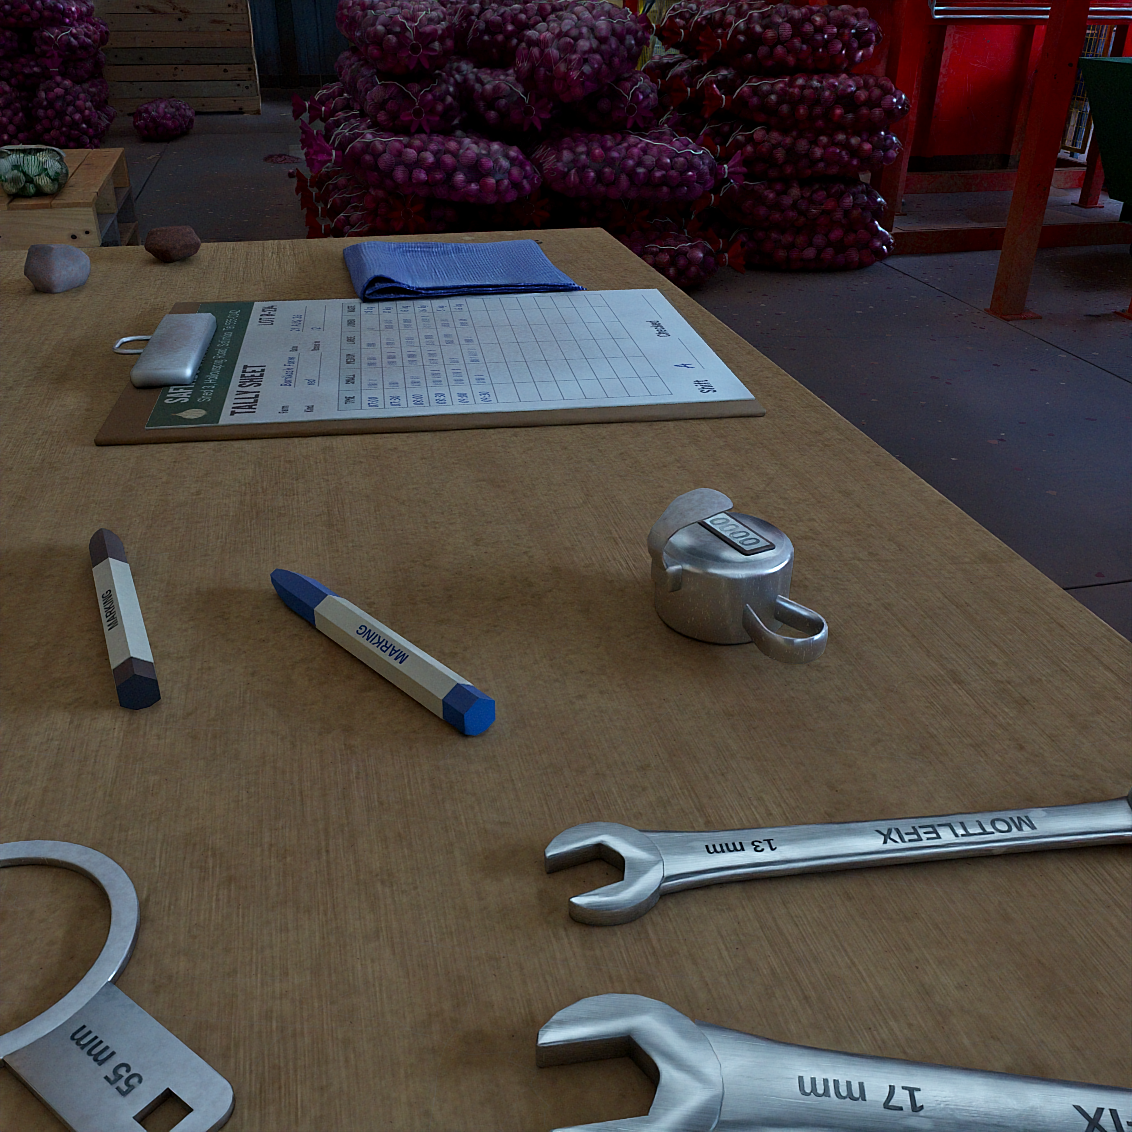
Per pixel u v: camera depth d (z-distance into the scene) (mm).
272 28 10977
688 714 323
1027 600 384
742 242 4460
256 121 8708
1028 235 3797
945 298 4168
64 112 6797
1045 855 272
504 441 508
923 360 3496
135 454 490
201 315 629
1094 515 2504
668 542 357
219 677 337
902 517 441
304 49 11133
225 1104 207
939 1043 224
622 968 240
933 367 3435
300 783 294
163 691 330
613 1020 220
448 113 4008
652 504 449
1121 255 4841
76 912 253
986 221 5430
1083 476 2699
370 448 499
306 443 503
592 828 271
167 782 293
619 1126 200
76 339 639
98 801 286
